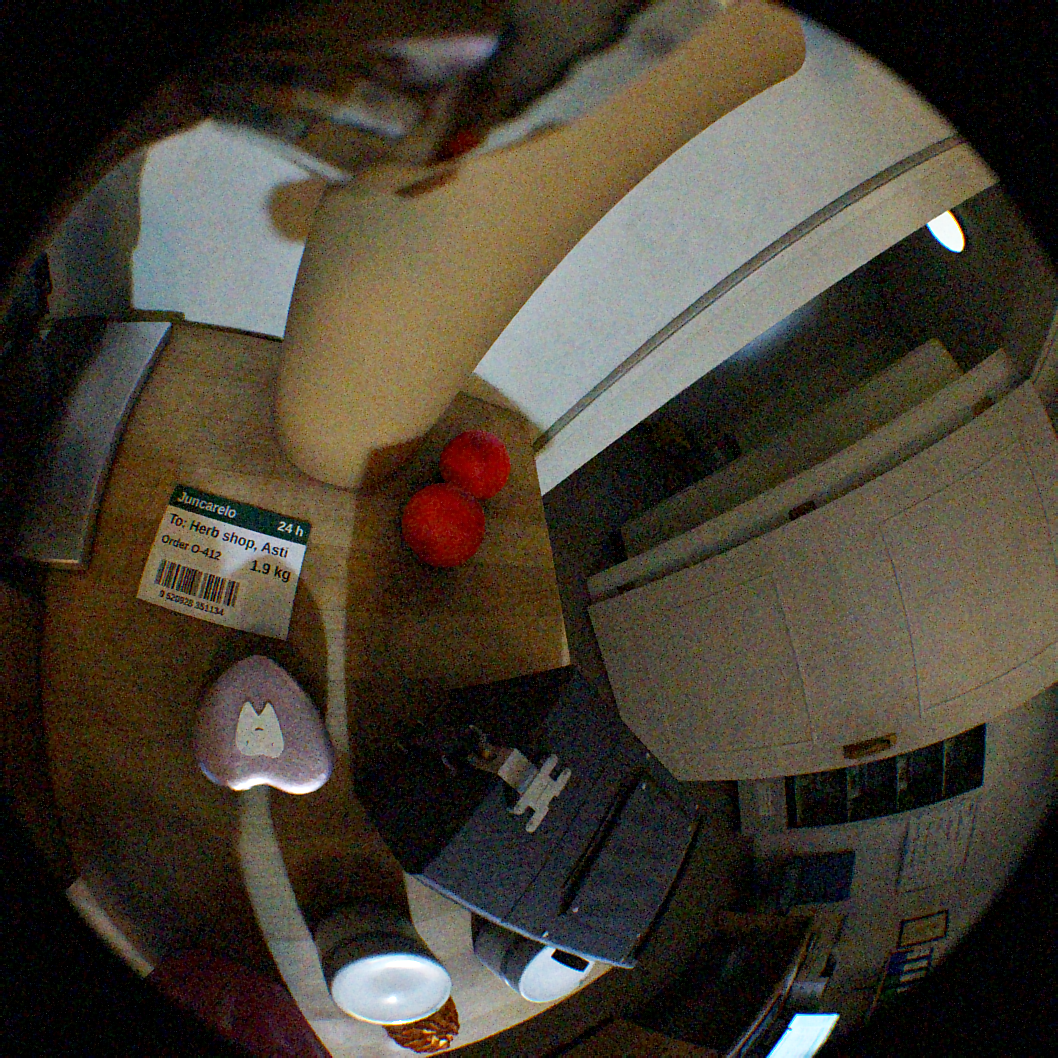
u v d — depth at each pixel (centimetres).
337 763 14.7
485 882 6.7
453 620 23.1
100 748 5.5
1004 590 31.9
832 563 80.0
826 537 81.4
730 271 22.6
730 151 11.8
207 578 13.8
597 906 7.5
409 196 7.4
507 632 25.4
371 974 5.7
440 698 20.2
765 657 96.2
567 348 31.1
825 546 81.7
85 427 8.3
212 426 16.4
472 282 11.1
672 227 19.2
